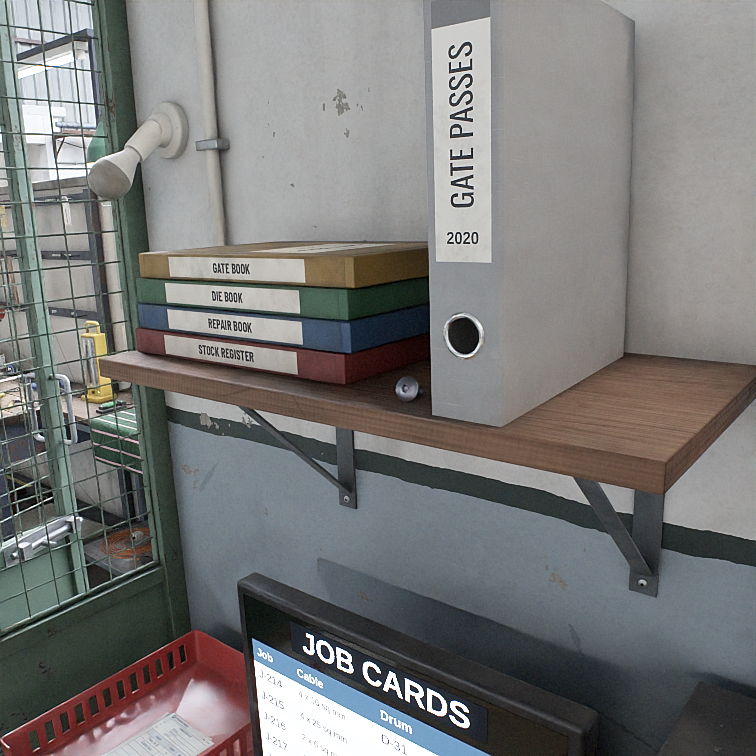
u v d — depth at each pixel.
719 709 0.654
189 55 1.044
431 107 0.483
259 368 0.700
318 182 0.940
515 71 0.461
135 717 1.100
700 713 0.650
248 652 0.891
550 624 0.856
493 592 0.899
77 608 1.178
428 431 0.529
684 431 0.477
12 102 1.334
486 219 0.475
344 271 0.623
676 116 0.653
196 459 1.242
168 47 1.070
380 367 0.670
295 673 0.838
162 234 1.172
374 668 0.750
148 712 1.111
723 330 0.667
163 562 1.307
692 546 0.727
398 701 0.737
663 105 0.658
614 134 0.624
